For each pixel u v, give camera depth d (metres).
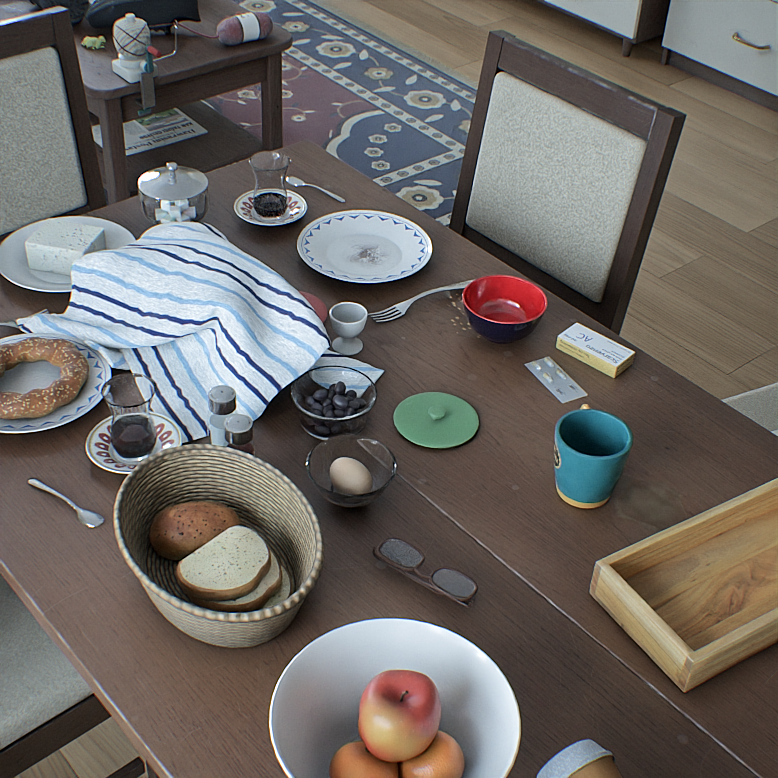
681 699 1.198
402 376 1.582
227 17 3.240
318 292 1.725
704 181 3.623
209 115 3.531
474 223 2.166
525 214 2.068
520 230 2.087
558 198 2.004
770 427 1.976
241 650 1.220
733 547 1.350
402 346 1.633
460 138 3.762
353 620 1.257
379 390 1.557
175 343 1.599
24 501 1.371
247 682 1.190
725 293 3.153
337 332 1.592
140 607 1.258
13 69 1.987
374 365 1.598
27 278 1.696
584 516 1.393
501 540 1.357
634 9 4.134
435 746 1.072
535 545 1.354
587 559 1.340
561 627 1.263
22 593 1.275
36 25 1.995
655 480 1.447
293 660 1.100
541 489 1.426
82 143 2.132
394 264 1.782
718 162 3.723
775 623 1.224
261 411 1.493
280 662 1.210
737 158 3.749
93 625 1.236
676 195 3.548
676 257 3.280
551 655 1.233
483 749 1.094
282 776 1.109
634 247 1.924
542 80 1.974
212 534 1.291
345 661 1.140
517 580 1.311
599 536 1.369
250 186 1.952
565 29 4.494
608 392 1.576
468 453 1.469
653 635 1.215
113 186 3.096
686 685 1.193
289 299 1.564
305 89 3.984
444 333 1.661
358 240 1.829
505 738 1.068
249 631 1.183
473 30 4.446
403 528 1.365
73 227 1.737
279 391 1.546
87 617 1.244
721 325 3.038
